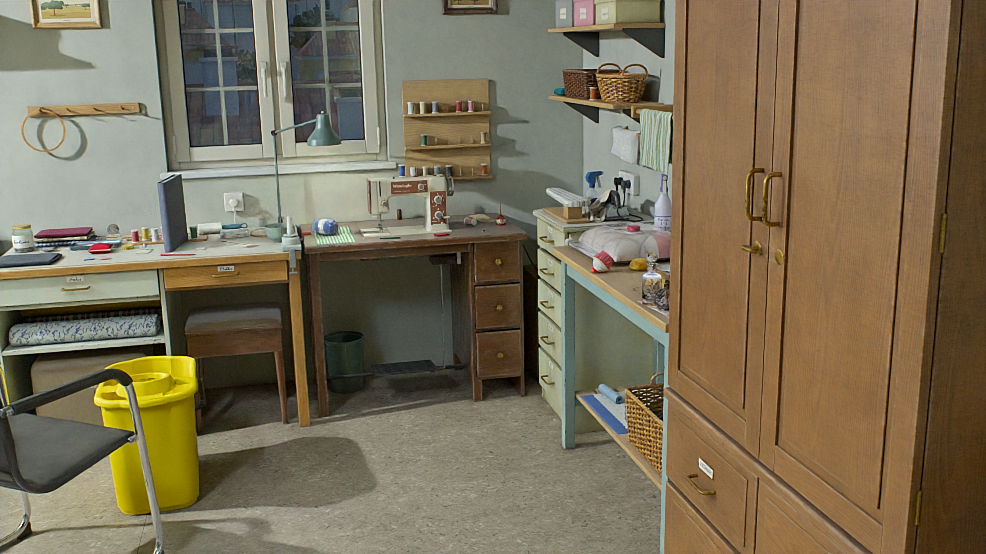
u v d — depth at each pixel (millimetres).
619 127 4015
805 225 1826
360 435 3959
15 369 3890
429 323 4727
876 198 1602
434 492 3435
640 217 3861
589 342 3852
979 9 1399
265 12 4289
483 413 4171
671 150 3314
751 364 2076
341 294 4595
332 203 4491
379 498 3397
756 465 2072
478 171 4604
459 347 4562
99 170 4225
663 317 2677
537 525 3181
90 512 3327
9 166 4136
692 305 2359
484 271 4168
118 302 3779
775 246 1939
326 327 4613
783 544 1985
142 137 4236
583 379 3882
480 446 3825
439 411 4204
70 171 4198
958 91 1421
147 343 3838
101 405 3173
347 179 4482
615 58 4188
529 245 4756
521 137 4628
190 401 3295
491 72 4526
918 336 1517
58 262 3758
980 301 1512
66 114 4129
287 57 4353
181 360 3637
